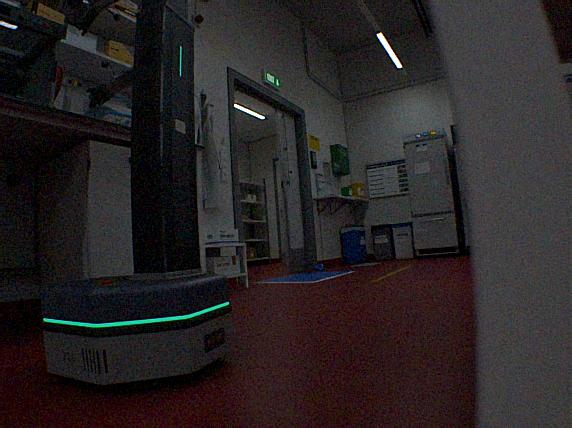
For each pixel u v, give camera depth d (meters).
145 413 0.612
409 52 5.471
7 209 1.581
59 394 0.684
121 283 0.791
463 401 0.559
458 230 4.718
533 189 0.074
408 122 5.471
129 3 2.121
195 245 0.962
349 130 6.033
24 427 0.516
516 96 0.077
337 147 5.312
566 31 0.830
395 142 5.583
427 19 4.916
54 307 0.736
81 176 1.394
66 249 1.452
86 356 0.690
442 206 4.543
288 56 4.586
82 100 2.003
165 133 0.877
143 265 0.854
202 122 2.969
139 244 0.862
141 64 0.908
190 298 0.788
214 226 3.034
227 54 3.444
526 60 0.075
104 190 1.416
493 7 0.079
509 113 0.078
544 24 0.072
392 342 0.994
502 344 0.076
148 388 0.744
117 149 1.489
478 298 0.081
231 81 3.432
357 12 4.925
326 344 1.047
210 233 2.707
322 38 5.629
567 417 0.066
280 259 7.132
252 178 7.642
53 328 0.729
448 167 4.515
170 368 0.739
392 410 0.570
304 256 4.517
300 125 4.673
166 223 0.850
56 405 0.625
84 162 1.386
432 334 1.022
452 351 0.839
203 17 3.173
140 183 0.874
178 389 0.740
